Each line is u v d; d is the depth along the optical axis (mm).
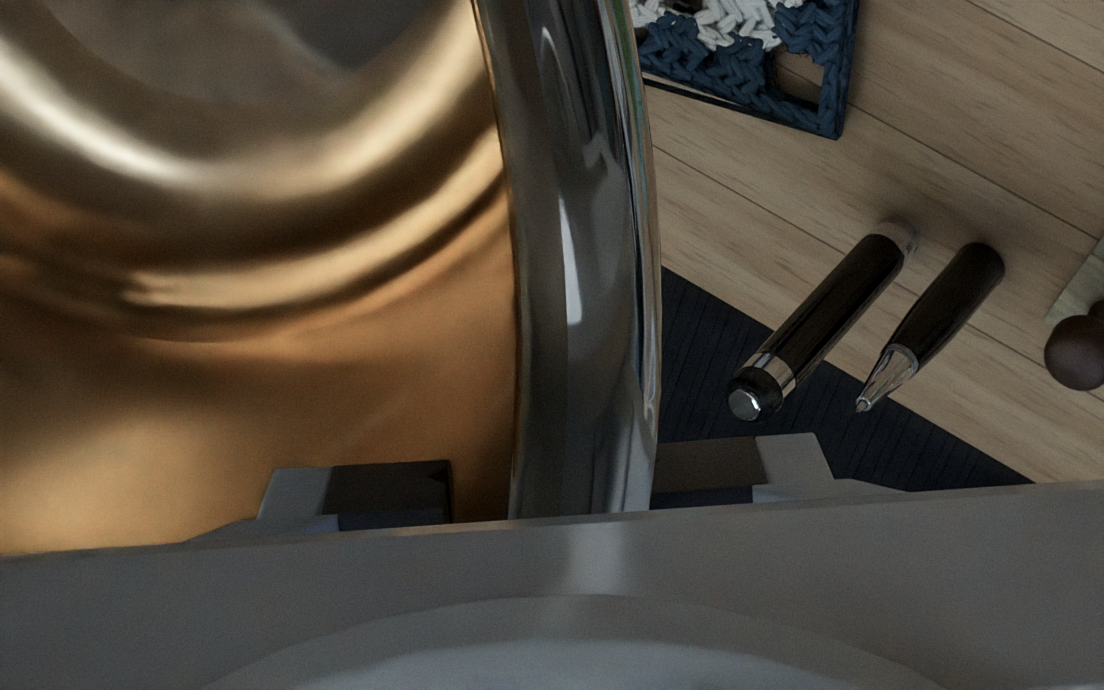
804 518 160
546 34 175
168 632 148
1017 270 630
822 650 107
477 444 300
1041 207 618
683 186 672
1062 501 160
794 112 634
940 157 626
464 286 383
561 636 104
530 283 180
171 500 365
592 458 183
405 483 207
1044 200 616
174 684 140
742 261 674
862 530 157
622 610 107
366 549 160
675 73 650
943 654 137
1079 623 139
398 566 156
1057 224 618
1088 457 646
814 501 165
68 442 384
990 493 163
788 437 212
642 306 181
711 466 205
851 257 626
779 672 103
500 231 393
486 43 176
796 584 148
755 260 672
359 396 372
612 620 106
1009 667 134
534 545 158
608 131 177
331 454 356
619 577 152
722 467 205
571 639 103
